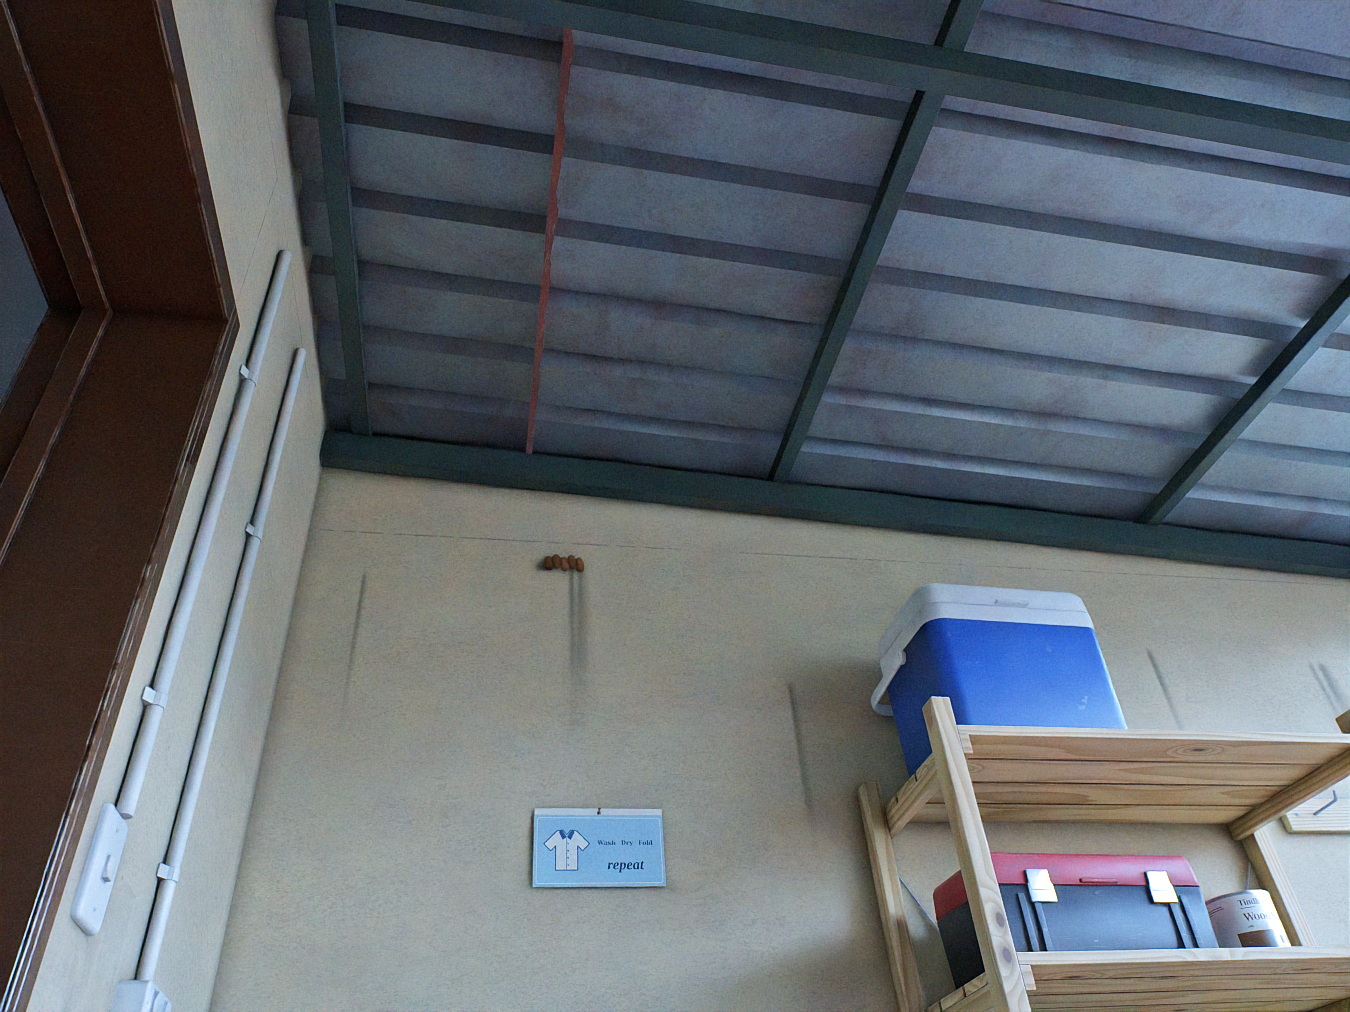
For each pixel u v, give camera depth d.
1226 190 1.842
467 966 1.658
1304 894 2.019
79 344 1.329
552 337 2.111
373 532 2.166
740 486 2.376
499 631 2.068
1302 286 2.016
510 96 1.691
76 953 1.017
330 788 1.802
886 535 2.427
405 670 1.975
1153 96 1.602
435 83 1.673
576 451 2.392
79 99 1.149
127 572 1.144
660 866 1.812
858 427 2.332
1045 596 1.963
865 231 1.870
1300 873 2.047
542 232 1.909
